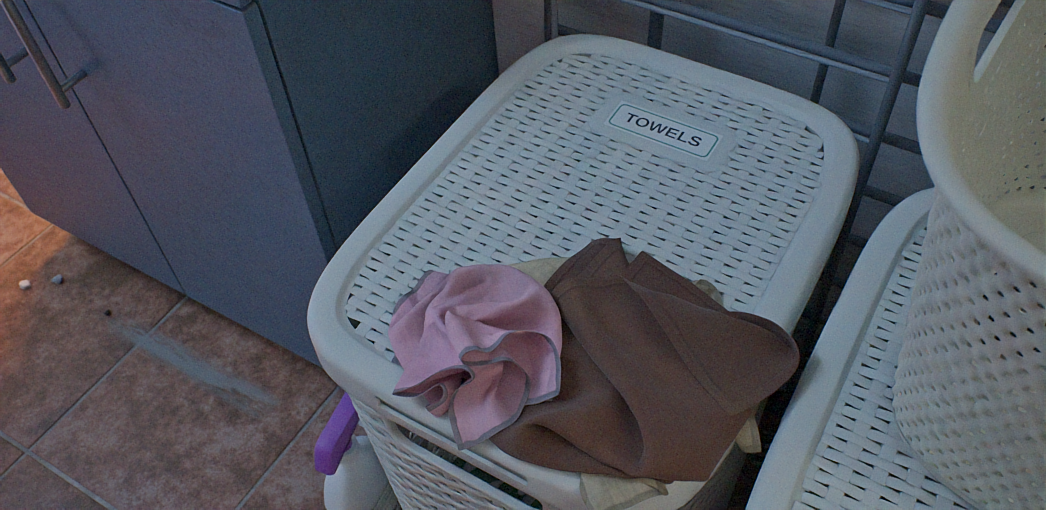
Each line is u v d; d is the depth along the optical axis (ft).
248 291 4.065
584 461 1.936
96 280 4.964
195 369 4.563
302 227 3.325
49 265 5.046
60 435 4.353
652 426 1.905
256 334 4.692
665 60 2.842
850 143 2.574
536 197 2.505
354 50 3.075
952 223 1.402
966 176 1.856
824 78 3.095
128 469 4.224
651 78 2.809
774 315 2.204
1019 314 1.371
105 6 2.959
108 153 3.822
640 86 2.782
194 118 3.177
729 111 2.699
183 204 3.765
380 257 2.385
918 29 2.609
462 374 2.128
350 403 3.426
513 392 2.073
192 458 4.248
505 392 2.077
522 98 2.774
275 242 3.543
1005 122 2.079
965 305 1.471
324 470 3.372
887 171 3.314
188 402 4.445
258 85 2.799
